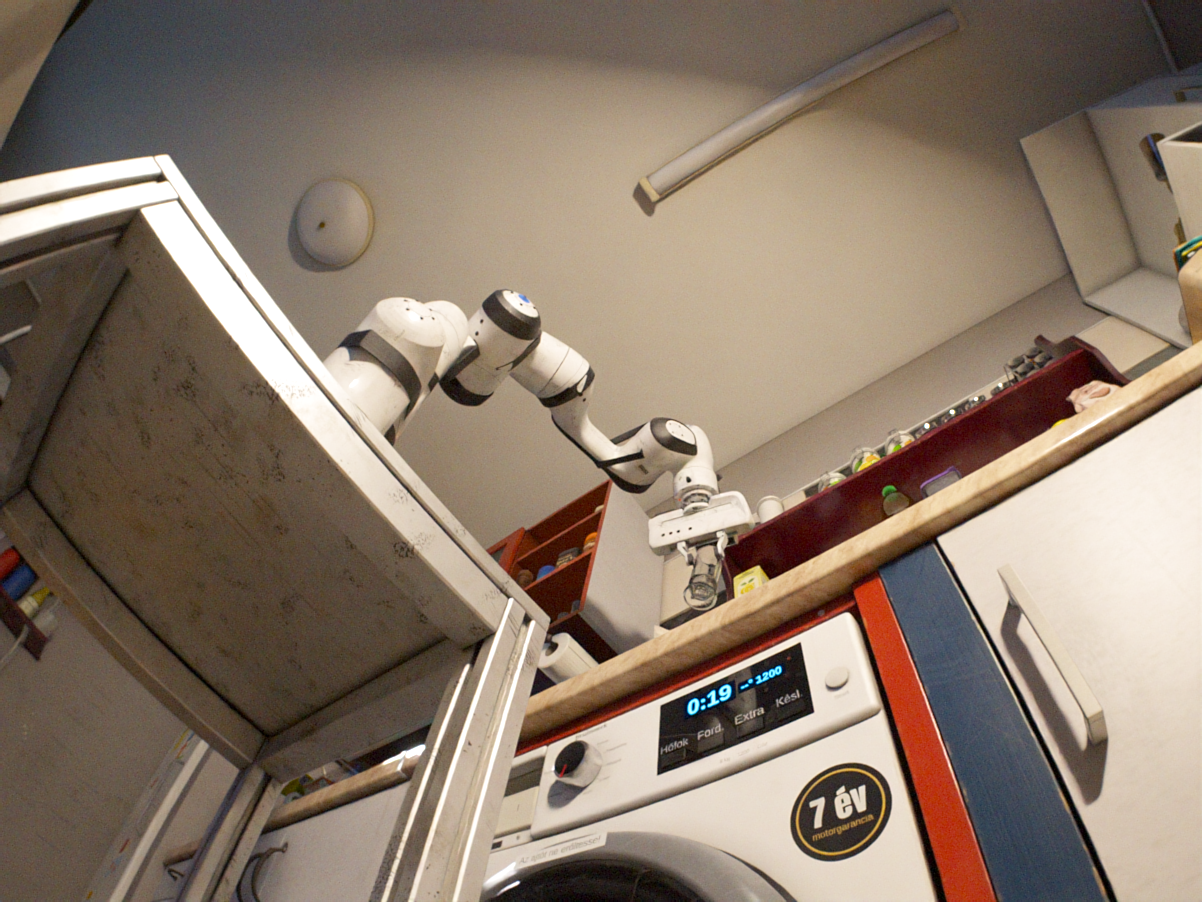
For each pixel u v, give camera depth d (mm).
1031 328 1918
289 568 425
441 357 816
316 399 344
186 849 1089
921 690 480
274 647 469
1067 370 1333
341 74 1670
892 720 514
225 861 424
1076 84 1683
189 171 1775
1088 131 1516
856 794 440
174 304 282
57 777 1401
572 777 601
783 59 1717
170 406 354
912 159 1876
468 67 1704
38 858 1178
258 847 923
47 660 1561
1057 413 1390
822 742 498
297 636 461
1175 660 350
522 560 2060
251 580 432
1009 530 543
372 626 453
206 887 388
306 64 1632
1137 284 1665
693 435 1252
